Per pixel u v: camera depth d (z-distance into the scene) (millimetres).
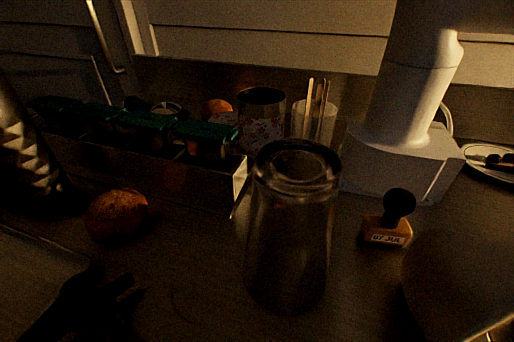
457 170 308
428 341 205
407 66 273
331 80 505
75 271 261
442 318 181
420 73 269
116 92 893
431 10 238
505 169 383
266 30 634
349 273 261
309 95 435
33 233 304
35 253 279
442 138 338
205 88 616
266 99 439
